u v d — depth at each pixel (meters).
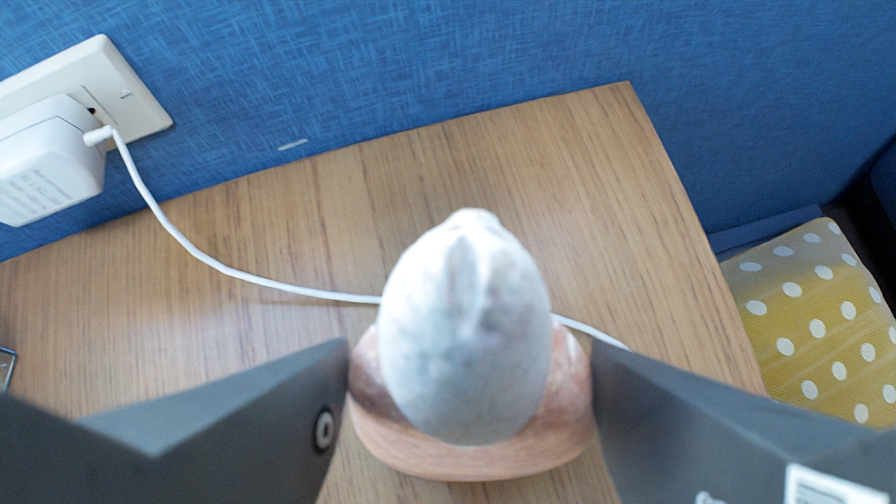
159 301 0.279
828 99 0.395
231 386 0.065
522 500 0.230
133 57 0.207
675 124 0.383
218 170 0.301
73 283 0.287
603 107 0.304
